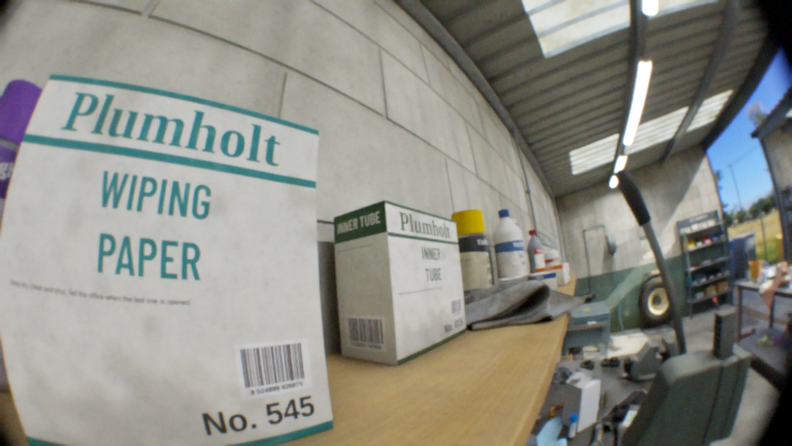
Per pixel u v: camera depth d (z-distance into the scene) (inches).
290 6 13.91
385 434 4.18
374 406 5.59
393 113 20.37
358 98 17.41
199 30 8.90
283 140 5.31
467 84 42.14
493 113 53.16
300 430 4.00
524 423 3.72
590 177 139.54
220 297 3.80
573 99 66.32
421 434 4.06
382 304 9.78
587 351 116.65
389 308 9.56
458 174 27.65
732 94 35.04
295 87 13.31
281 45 12.93
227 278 3.97
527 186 59.61
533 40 46.01
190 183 3.79
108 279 2.48
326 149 14.27
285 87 12.77
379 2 24.51
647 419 5.97
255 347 4.00
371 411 5.31
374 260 10.30
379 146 18.01
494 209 35.28
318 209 13.08
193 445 2.58
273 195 4.94
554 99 67.11
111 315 2.38
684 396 4.66
